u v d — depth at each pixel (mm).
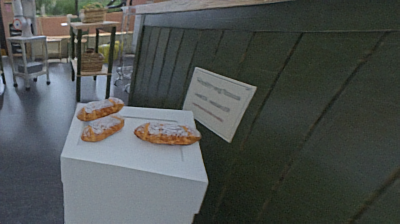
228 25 569
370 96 362
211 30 632
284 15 453
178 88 781
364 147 368
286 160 457
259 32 503
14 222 1021
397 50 344
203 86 656
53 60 4909
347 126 381
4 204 1119
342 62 386
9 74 3814
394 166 348
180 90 769
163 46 884
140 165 525
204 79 652
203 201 685
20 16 2524
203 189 488
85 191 610
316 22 410
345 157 386
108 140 601
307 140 426
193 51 702
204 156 667
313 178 422
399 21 339
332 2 395
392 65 347
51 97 2607
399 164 345
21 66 2876
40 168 1366
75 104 2357
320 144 410
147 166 520
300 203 444
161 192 526
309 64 421
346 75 382
